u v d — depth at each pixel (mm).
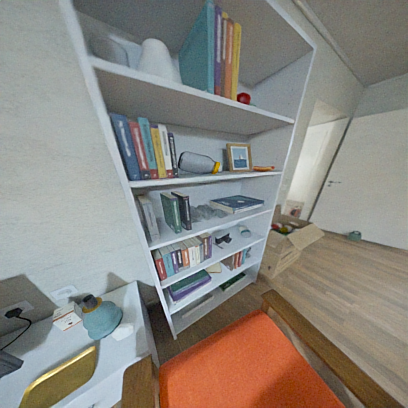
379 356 723
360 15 778
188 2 344
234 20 389
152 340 751
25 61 363
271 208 831
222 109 440
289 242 1112
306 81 538
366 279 1199
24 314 599
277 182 752
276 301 616
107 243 670
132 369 419
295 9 711
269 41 458
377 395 361
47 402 407
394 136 1374
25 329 596
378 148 1471
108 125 278
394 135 1372
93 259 665
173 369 472
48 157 453
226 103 402
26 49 357
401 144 1361
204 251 691
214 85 395
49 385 439
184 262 634
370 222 1707
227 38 369
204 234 680
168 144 392
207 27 333
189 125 603
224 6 354
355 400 591
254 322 603
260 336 551
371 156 1525
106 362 488
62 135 451
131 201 362
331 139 1780
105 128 278
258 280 1216
